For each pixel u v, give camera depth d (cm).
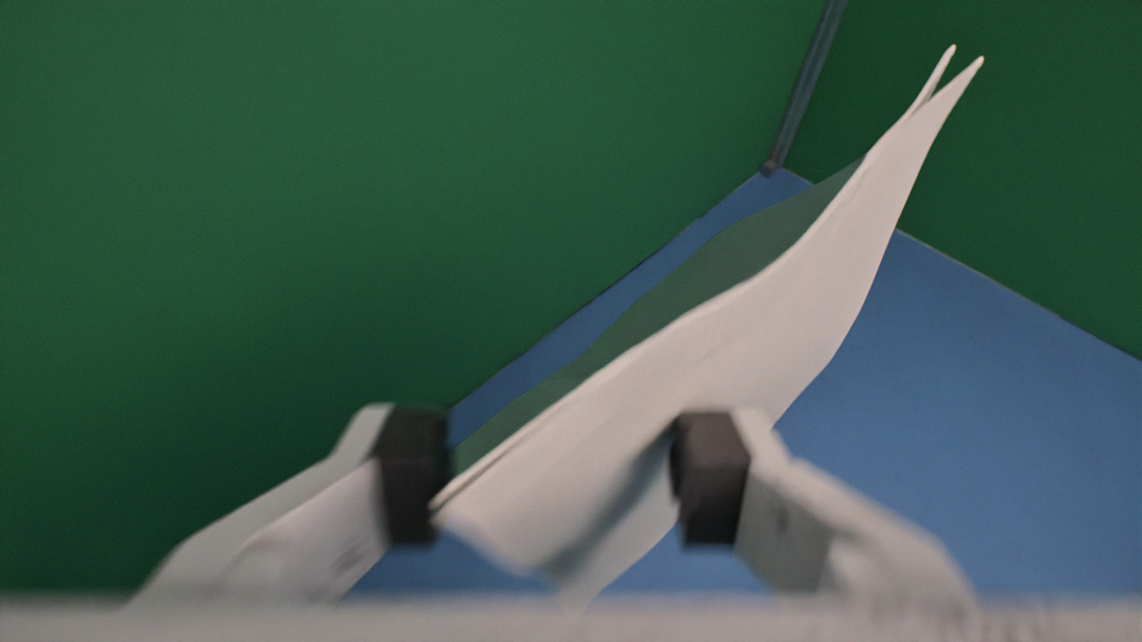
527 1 37.6
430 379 56.5
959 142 70.5
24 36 21.5
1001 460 60.8
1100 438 62.7
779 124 84.4
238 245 33.0
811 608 5.2
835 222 8.5
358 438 8.8
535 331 66.8
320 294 39.6
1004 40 61.8
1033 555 54.8
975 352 69.5
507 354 65.2
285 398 43.2
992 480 59.4
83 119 24.3
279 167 32.0
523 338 65.7
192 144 28.0
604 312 72.0
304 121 31.4
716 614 5.1
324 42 29.7
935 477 59.4
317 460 50.9
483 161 43.5
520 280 57.7
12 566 34.7
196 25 25.2
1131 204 61.7
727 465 8.4
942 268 78.1
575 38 42.9
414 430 9.0
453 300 51.4
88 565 39.0
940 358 68.8
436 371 56.4
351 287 41.4
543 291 62.5
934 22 65.5
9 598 36.0
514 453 6.2
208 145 28.6
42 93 22.9
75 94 23.6
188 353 34.8
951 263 78.8
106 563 40.1
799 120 83.6
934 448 61.5
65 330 28.9
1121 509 57.8
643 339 12.3
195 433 38.9
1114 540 55.8
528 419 11.4
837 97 78.4
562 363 67.1
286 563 6.5
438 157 40.0
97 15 22.7
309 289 38.7
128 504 38.4
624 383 7.1
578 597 13.0
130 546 40.8
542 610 5.1
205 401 37.9
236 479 44.7
